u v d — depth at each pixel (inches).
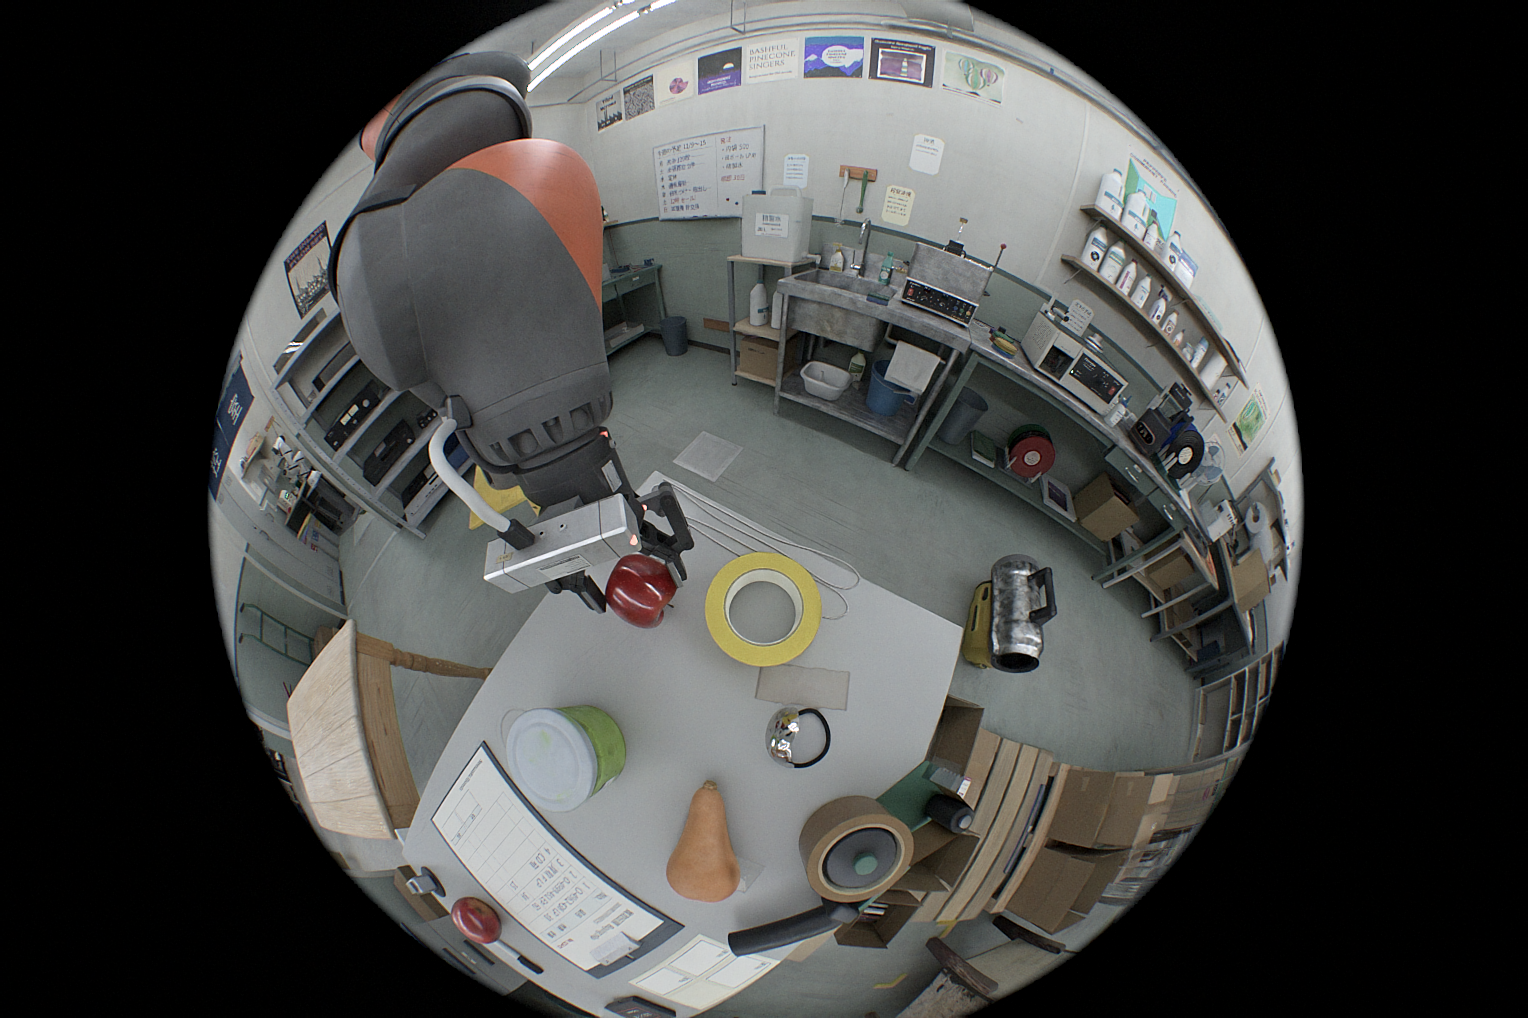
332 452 21.86
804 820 7.17
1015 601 31.81
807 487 57.58
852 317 43.15
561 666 10.10
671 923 3.78
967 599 44.30
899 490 57.87
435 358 2.82
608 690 9.79
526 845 4.83
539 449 5.00
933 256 29.71
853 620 11.80
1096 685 30.14
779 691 10.17
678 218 52.92
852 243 44.90
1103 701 27.50
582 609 11.64
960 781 6.23
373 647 12.35
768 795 7.81
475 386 3.57
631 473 58.87
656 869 5.57
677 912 4.26
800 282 41.25
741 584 12.04
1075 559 47.84
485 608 40.33
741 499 55.61
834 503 55.56
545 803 4.90
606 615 11.59
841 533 51.88
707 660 10.80
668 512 8.37
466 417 3.81
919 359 40.57
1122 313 19.56
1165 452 20.23
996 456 57.20
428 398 11.26
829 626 11.67
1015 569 35.33
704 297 74.04
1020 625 28.62
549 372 4.32
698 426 67.23
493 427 4.17
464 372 3.32
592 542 4.82
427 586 40.56
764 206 37.20
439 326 2.45
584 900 3.74
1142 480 23.85
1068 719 28.13
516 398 4.08
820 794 7.78
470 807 5.01
